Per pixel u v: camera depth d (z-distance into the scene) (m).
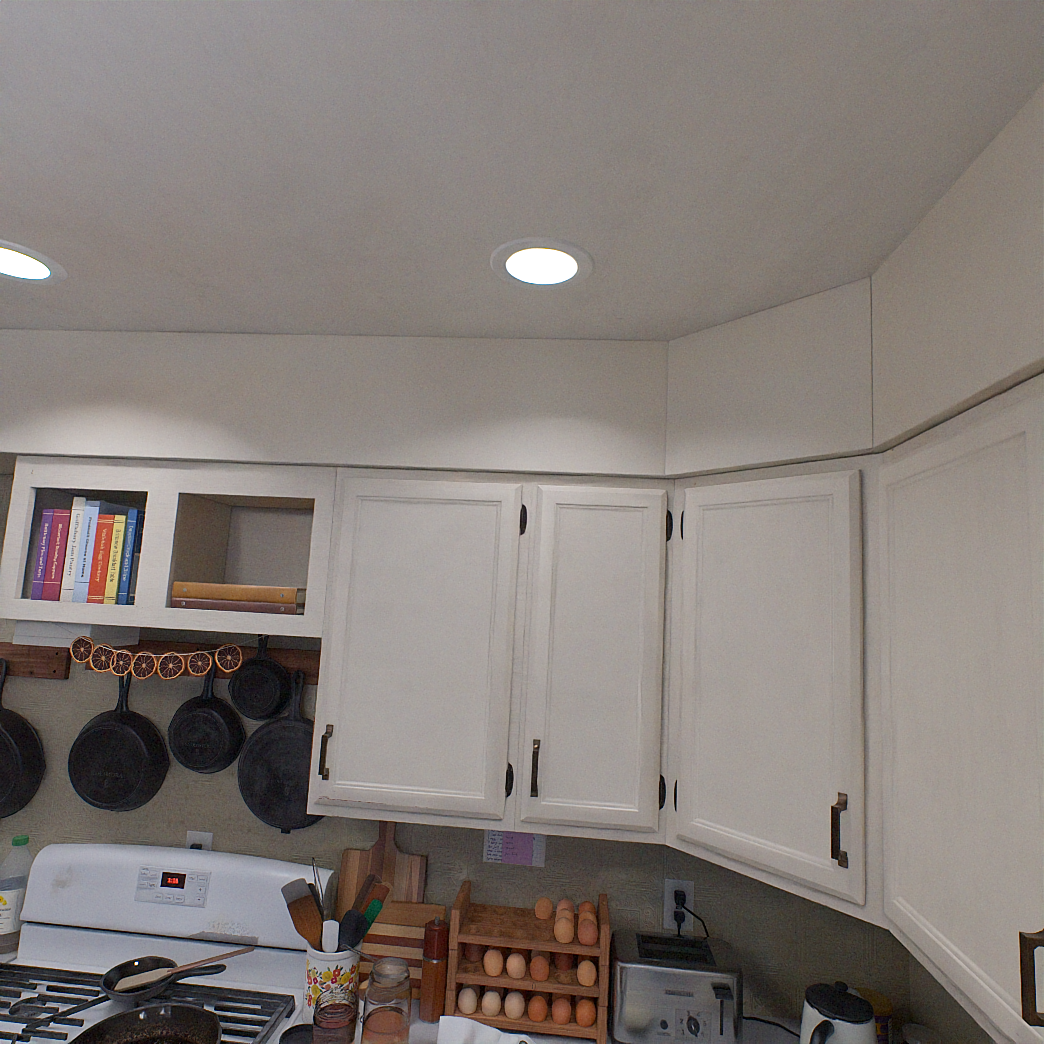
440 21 0.699
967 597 0.853
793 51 0.712
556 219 1.047
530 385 1.505
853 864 1.085
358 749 1.446
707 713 1.327
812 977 1.601
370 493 1.509
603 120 0.828
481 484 1.496
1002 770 0.769
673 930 1.640
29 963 1.650
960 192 0.890
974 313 0.845
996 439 0.795
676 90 0.774
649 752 1.387
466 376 1.521
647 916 1.649
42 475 1.607
